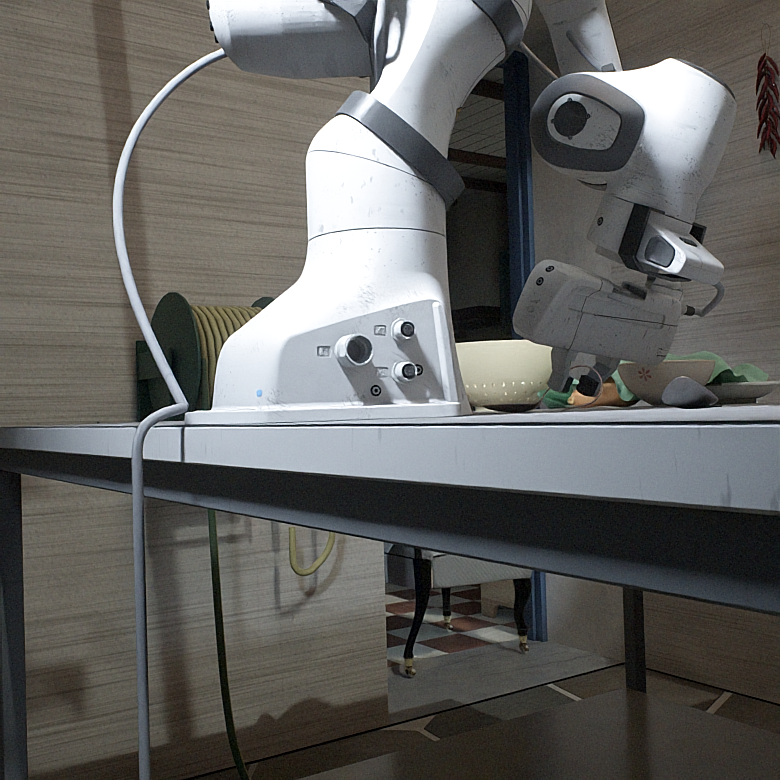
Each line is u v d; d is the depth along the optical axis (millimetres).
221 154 2202
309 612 2298
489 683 2757
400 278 672
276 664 2241
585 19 940
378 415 625
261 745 2211
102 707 2000
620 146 825
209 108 2188
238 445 556
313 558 2309
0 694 1246
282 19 689
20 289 1931
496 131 6142
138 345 2059
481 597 3658
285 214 2296
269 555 2240
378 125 673
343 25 690
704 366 1190
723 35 2607
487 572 2968
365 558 2397
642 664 1938
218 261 2189
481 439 362
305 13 686
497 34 698
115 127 2058
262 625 2223
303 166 2329
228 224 2207
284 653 2254
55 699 1945
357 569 2382
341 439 453
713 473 272
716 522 283
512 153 3293
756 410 491
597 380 927
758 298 2528
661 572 301
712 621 2667
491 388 1467
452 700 2607
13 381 1917
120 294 2052
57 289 1974
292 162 2312
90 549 1996
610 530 320
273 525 2249
